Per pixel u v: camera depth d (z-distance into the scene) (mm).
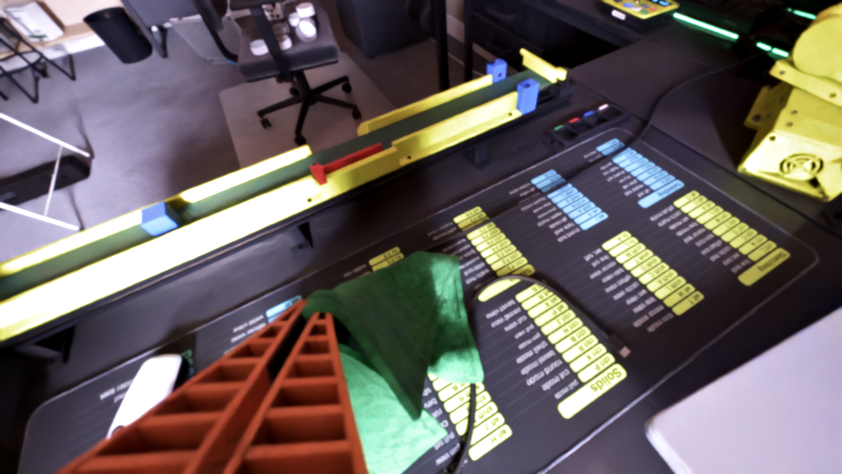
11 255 1470
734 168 451
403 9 2157
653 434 249
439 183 477
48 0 2519
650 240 389
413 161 423
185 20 2084
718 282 352
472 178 478
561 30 946
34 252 345
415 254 372
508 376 313
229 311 381
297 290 386
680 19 714
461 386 311
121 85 2348
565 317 343
